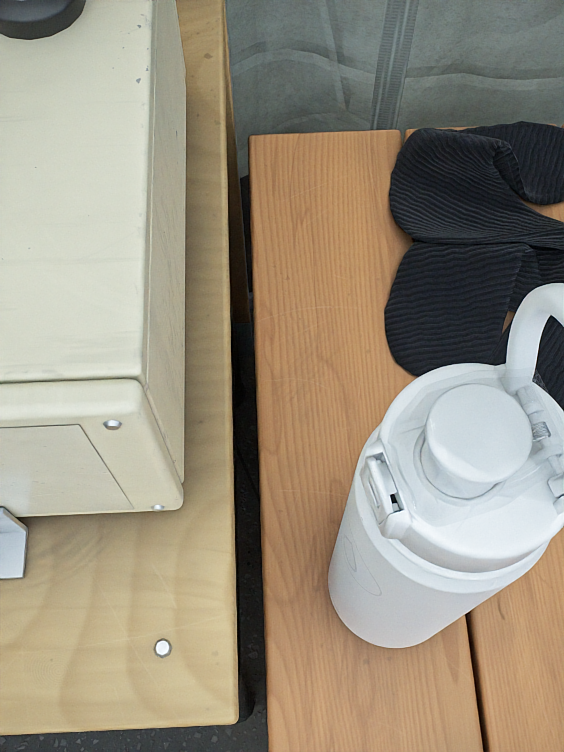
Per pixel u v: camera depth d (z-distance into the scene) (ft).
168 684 1.083
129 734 2.797
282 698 1.472
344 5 2.167
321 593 1.548
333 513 1.612
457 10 2.143
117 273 0.851
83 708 1.071
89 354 0.812
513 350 0.814
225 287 1.337
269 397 1.715
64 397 0.793
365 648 1.507
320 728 1.451
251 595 2.988
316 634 1.517
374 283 1.829
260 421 1.695
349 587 1.244
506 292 1.742
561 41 2.210
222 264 1.353
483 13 2.154
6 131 0.929
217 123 1.477
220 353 1.285
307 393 1.719
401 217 1.869
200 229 1.382
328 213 1.908
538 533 0.813
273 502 1.622
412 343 1.750
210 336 1.298
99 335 0.821
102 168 0.907
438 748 1.437
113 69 0.967
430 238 1.796
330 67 2.378
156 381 0.911
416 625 1.190
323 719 1.457
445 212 1.890
